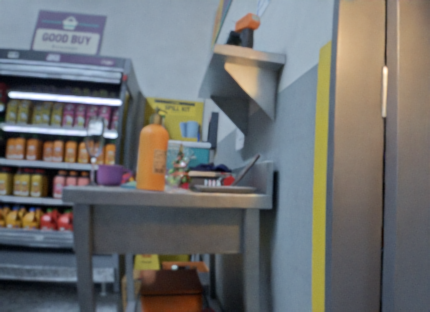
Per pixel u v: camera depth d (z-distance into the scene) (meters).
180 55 3.686
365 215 0.716
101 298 2.165
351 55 0.720
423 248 0.722
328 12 0.783
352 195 0.704
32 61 2.096
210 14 3.874
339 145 0.695
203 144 1.649
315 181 0.769
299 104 0.904
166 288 1.163
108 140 3.146
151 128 0.857
